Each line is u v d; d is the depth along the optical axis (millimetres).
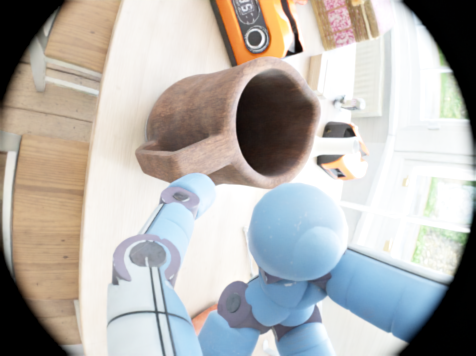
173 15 273
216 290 376
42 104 708
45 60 428
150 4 251
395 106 965
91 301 242
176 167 125
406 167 912
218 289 379
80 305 236
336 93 601
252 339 66
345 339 690
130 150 260
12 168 384
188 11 286
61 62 441
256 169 223
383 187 902
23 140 380
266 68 155
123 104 249
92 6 424
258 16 289
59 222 440
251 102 239
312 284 60
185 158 126
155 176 162
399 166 920
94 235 241
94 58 450
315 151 449
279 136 226
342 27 475
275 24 288
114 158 249
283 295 60
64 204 445
